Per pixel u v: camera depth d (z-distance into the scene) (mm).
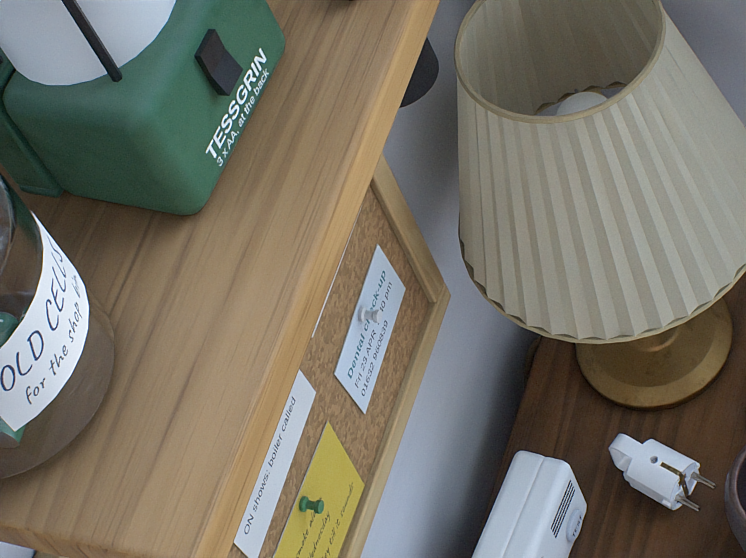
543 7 1057
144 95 583
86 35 568
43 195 655
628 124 957
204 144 615
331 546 1028
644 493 1173
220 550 564
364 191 632
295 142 634
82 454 587
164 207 622
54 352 557
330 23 661
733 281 1053
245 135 642
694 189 1005
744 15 1107
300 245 608
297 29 664
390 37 648
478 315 1239
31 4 560
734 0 1098
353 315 1019
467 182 1052
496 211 1024
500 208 1020
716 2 1105
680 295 1037
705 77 1026
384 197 1030
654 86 955
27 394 555
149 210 636
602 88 1163
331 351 1000
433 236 1146
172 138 596
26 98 599
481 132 989
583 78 1151
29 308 541
